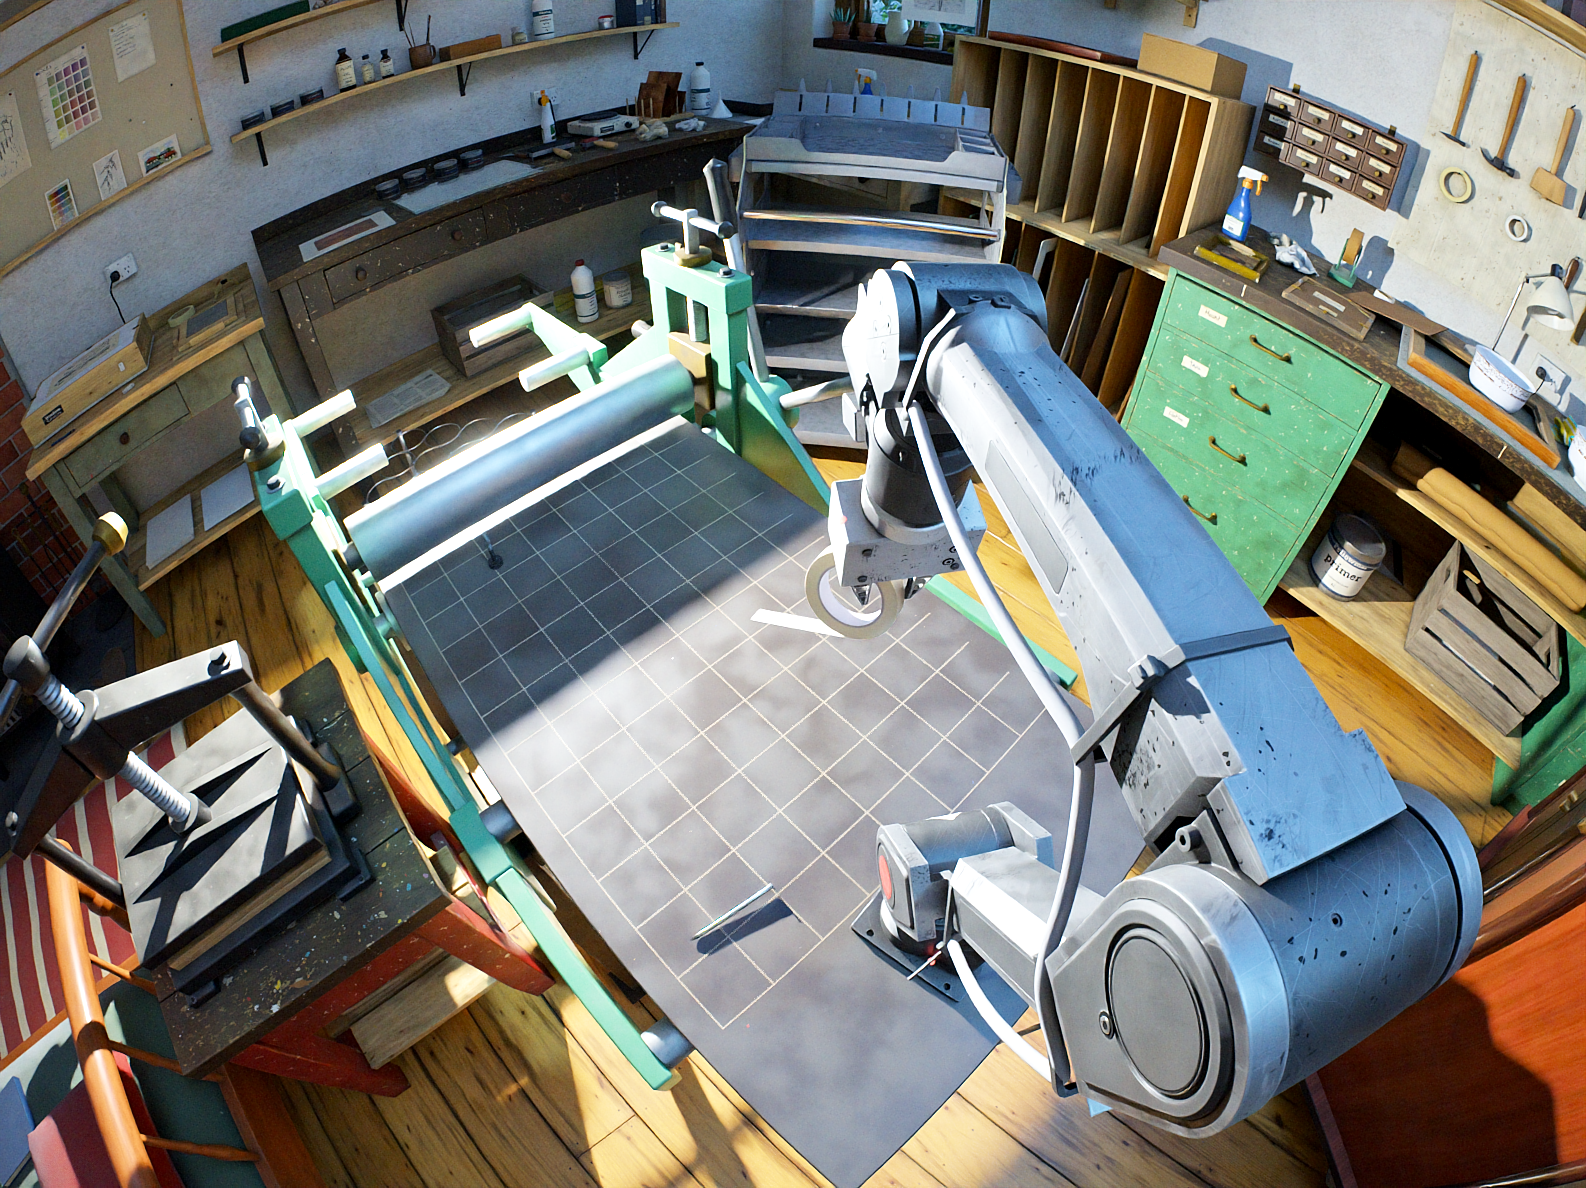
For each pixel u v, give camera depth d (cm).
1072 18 182.1
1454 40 93.2
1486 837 126.5
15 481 124.3
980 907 27.7
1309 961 9.3
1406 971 9.1
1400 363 116.8
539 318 118.6
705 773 56.0
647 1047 42.5
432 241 173.6
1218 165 155.0
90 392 117.7
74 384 112.1
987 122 168.7
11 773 115.1
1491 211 114.1
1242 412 155.7
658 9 209.0
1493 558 127.4
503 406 245.4
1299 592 171.3
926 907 32.8
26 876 95.7
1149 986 11.5
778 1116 37.7
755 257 183.4
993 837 37.2
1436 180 123.7
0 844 98.1
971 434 23.9
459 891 110.2
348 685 157.4
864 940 46.8
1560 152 83.6
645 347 95.4
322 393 171.8
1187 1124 9.8
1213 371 156.4
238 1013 53.8
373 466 89.9
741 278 73.7
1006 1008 43.0
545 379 105.7
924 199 224.3
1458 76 99.2
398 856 72.4
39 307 111.9
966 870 31.4
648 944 45.9
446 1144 88.0
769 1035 41.7
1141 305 209.0
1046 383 22.8
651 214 290.9
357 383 225.0
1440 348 130.1
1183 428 172.0
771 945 46.4
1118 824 53.1
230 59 123.0
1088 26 180.3
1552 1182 27.3
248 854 58.1
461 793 58.4
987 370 23.3
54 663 130.4
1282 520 160.9
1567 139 79.6
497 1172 86.1
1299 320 128.9
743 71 272.8
